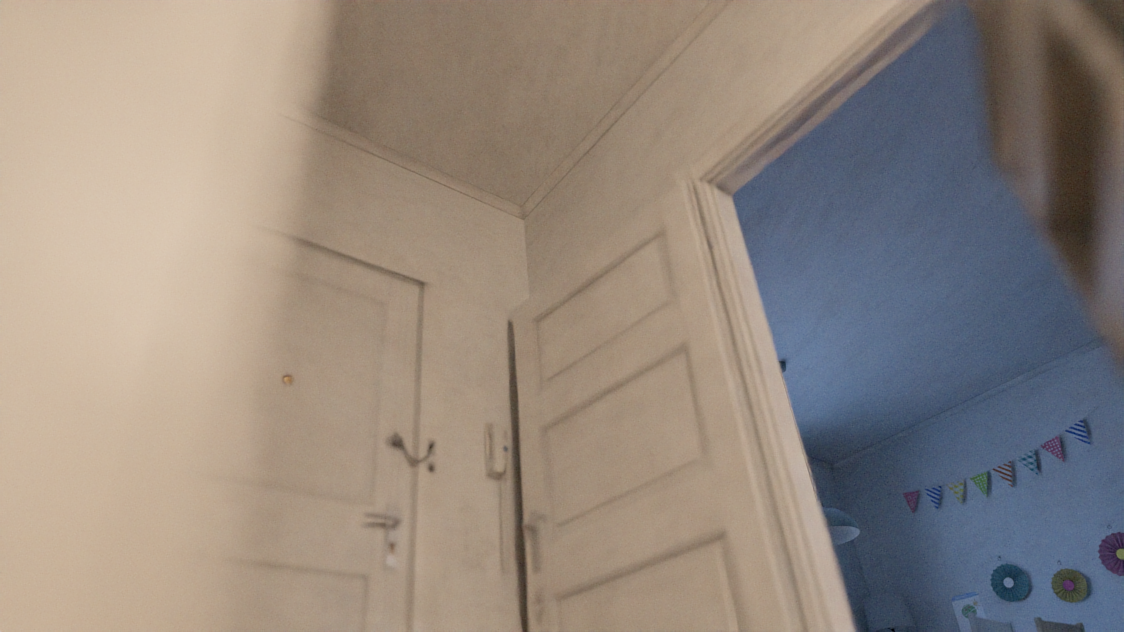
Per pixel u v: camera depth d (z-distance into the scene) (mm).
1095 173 949
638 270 2750
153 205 320
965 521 5725
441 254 3366
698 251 2539
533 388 2969
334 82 3154
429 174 3575
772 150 2646
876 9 2291
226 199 344
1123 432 5064
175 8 385
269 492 2361
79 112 322
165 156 336
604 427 2597
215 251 351
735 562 2019
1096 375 5294
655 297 2631
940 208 4078
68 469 251
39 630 225
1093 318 950
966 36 3199
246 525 2269
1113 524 4958
